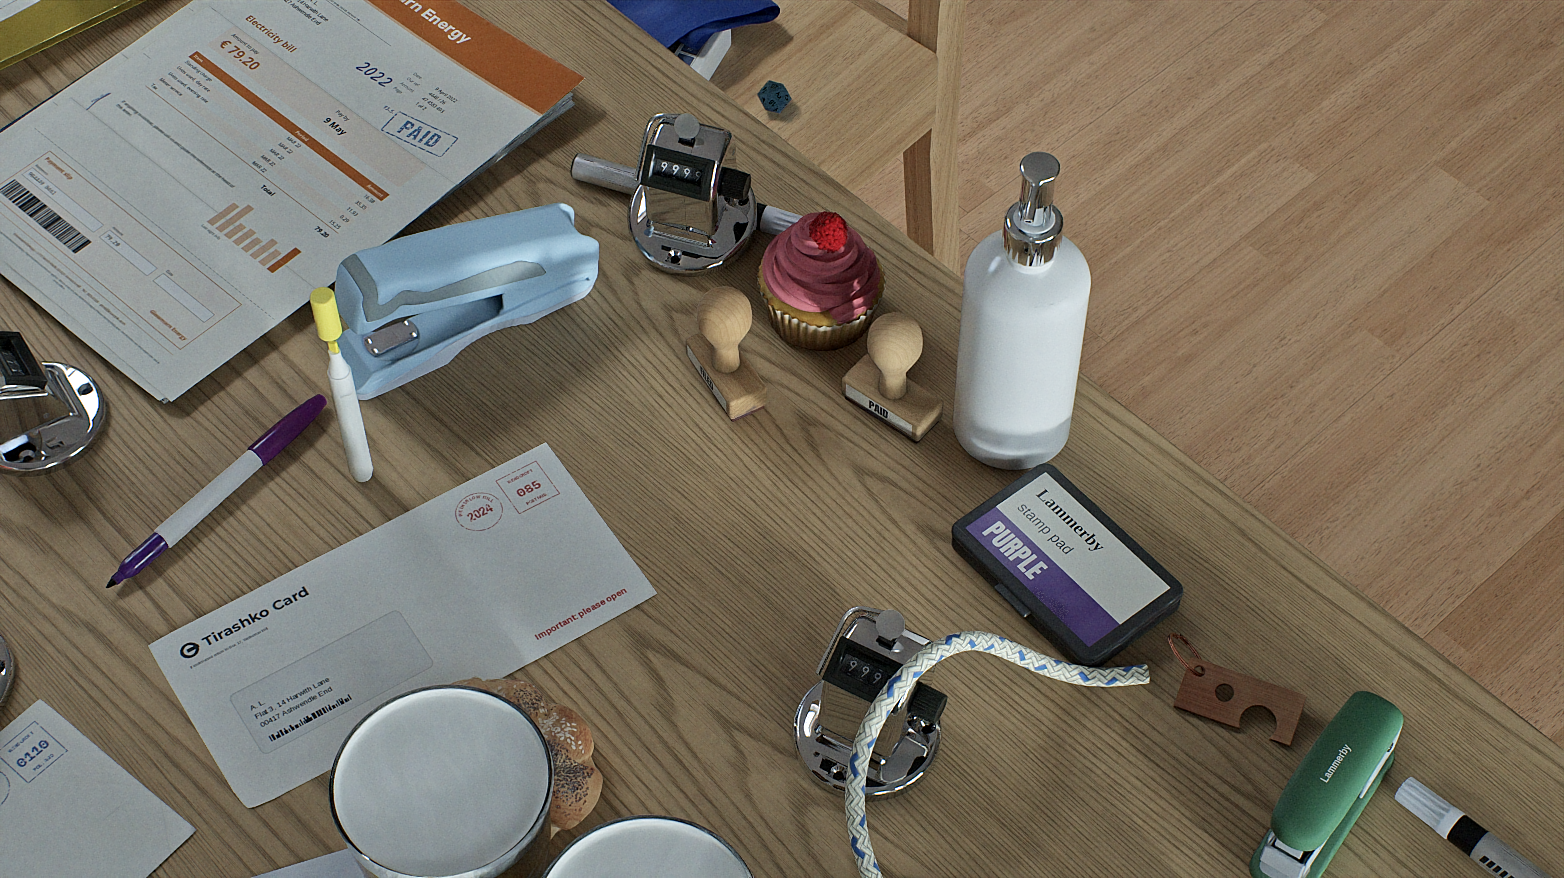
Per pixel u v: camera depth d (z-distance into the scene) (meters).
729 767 1.195
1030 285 1.200
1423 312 2.314
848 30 1.893
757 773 1.193
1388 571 2.148
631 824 1.012
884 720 1.143
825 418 1.316
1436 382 2.266
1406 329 2.302
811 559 1.264
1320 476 2.206
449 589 1.253
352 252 1.372
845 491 1.289
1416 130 2.447
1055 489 1.269
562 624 1.241
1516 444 2.226
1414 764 1.195
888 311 1.358
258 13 1.480
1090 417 1.316
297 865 1.165
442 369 1.336
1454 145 2.435
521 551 1.266
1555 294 2.326
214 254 1.372
